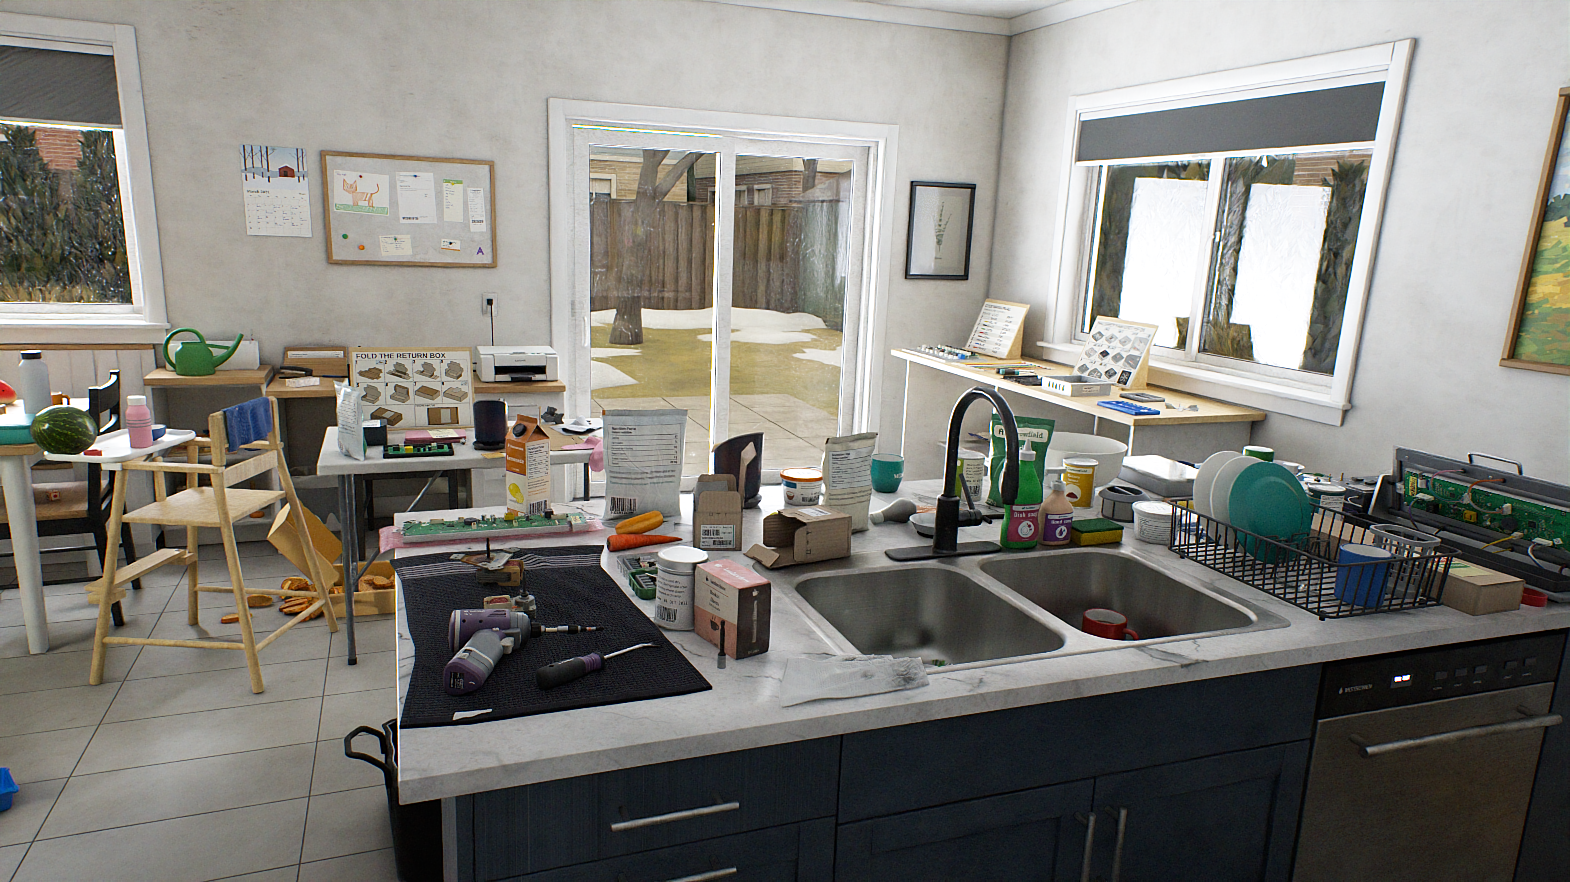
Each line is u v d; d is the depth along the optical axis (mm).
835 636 1641
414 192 4921
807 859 1457
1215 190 4613
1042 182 5620
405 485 5223
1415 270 3625
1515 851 2057
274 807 2703
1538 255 3241
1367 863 1905
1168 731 1654
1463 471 2195
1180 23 4620
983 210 6043
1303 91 4040
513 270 5171
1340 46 3871
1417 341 3628
